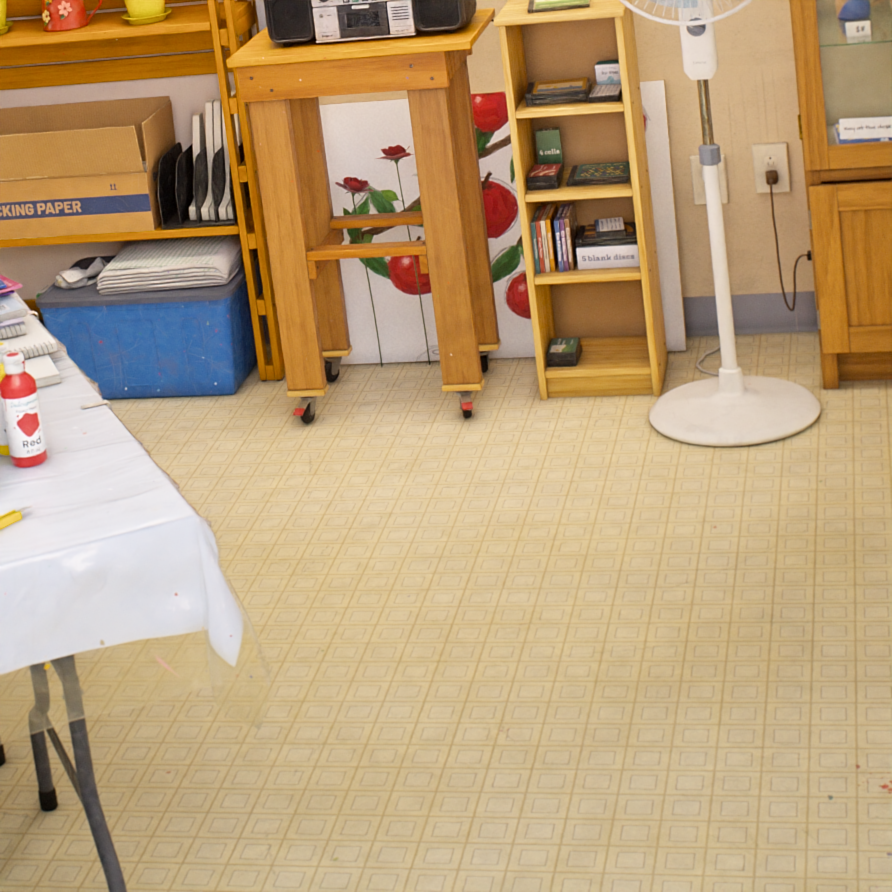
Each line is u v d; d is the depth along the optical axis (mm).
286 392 5482
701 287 5469
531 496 4658
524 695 3827
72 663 3159
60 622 2888
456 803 3514
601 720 3709
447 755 3663
